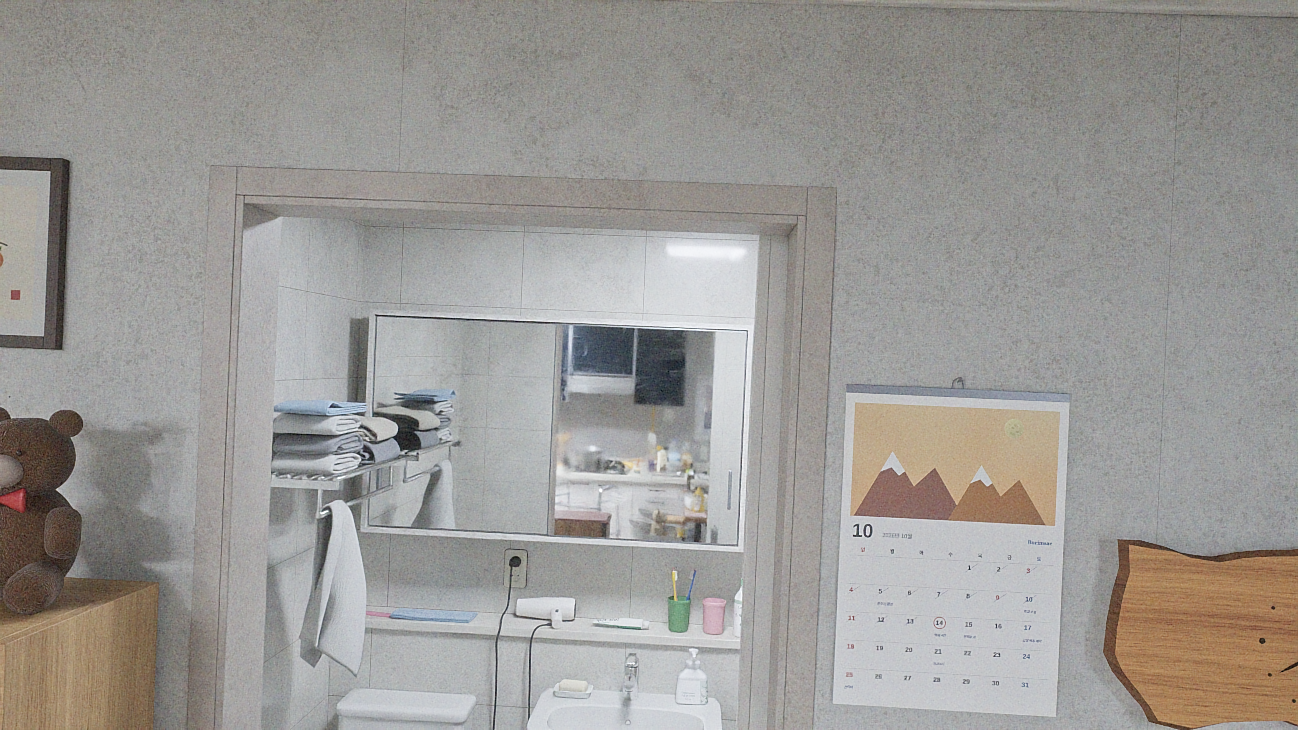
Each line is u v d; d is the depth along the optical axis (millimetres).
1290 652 1277
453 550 3211
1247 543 1318
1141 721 1326
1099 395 1327
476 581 3207
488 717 3056
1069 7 1309
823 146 1343
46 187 1386
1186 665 1283
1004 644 1328
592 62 1357
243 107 1381
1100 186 1325
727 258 3164
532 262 3194
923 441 1334
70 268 1394
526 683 3050
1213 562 1280
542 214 1360
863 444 1338
